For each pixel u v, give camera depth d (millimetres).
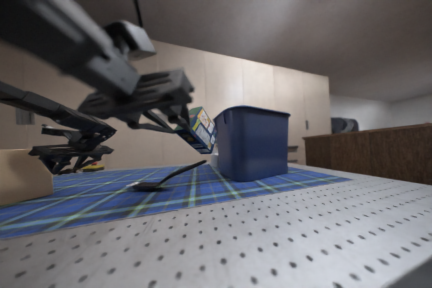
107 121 864
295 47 1256
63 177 550
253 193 289
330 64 1543
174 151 995
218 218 193
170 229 170
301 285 97
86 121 227
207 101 1084
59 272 114
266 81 1277
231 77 1158
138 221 192
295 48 1269
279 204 232
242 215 199
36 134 755
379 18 991
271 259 120
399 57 1457
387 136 505
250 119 372
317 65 1554
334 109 2476
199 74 1066
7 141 718
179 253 131
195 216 200
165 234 160
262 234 155
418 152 435
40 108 184
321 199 247
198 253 130
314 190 297
